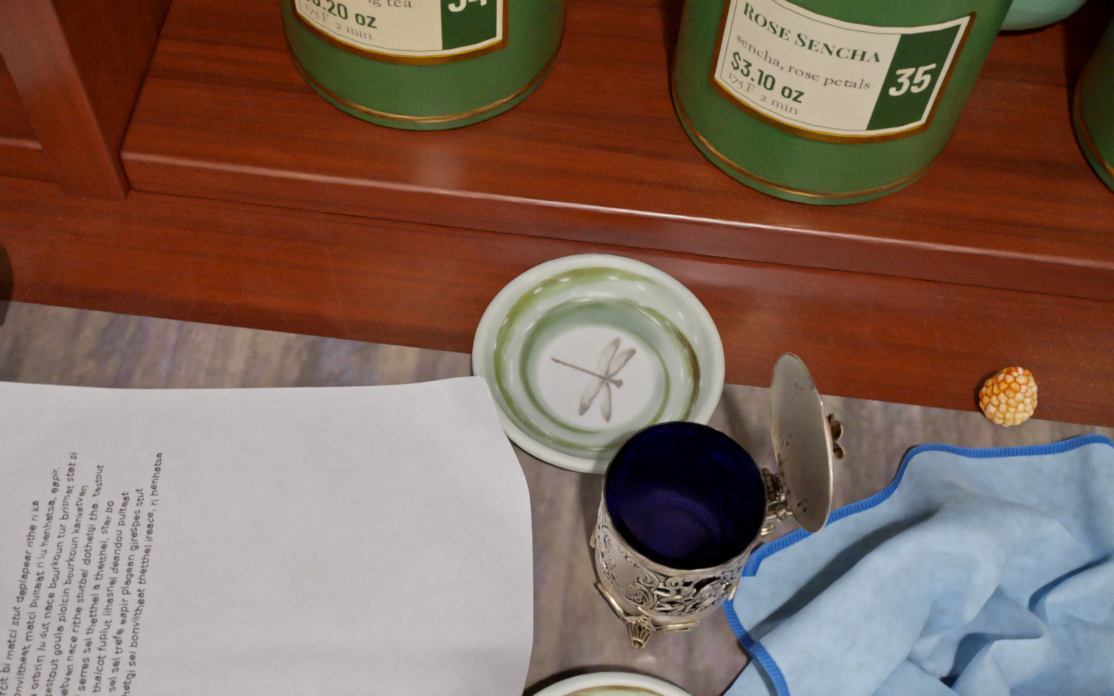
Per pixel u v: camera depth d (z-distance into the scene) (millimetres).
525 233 566
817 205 552
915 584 472
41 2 473
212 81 573
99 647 471
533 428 507
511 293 526
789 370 423
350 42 523
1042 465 520
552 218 555
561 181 553
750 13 482
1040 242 547
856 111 498
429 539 496
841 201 547
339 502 502
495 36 524
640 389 522
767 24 480
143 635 473
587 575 492
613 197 550
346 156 555
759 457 519
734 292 559
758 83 504
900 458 521
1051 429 530
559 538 499
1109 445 512
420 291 553
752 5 479
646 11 604
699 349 523
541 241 568
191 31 587
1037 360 548
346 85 548
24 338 533
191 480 504
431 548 494
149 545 491
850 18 461
